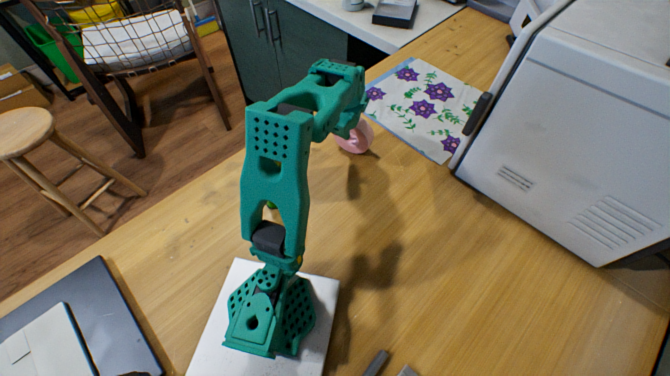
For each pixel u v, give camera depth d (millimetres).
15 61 1917
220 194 484
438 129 562
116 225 1455
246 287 363
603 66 272
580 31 293
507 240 435
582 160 334
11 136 1050
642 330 366
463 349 355
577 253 410
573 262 415
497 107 370
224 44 2372
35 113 1115
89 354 343
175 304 387
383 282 401
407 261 418
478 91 623
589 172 336
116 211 1501
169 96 2010
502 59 694
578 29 296
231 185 494
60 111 1931
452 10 829
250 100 1815
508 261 417
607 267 411
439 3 853
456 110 591
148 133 1812
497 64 683
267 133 223
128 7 1893
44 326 354
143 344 348
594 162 326
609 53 271
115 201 1535
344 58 933
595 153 320
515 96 346
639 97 267
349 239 437
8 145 1024
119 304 374
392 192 484
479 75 660
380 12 770
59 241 1409
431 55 705
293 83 1260
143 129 1832
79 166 1424
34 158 1704
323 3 858
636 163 298
